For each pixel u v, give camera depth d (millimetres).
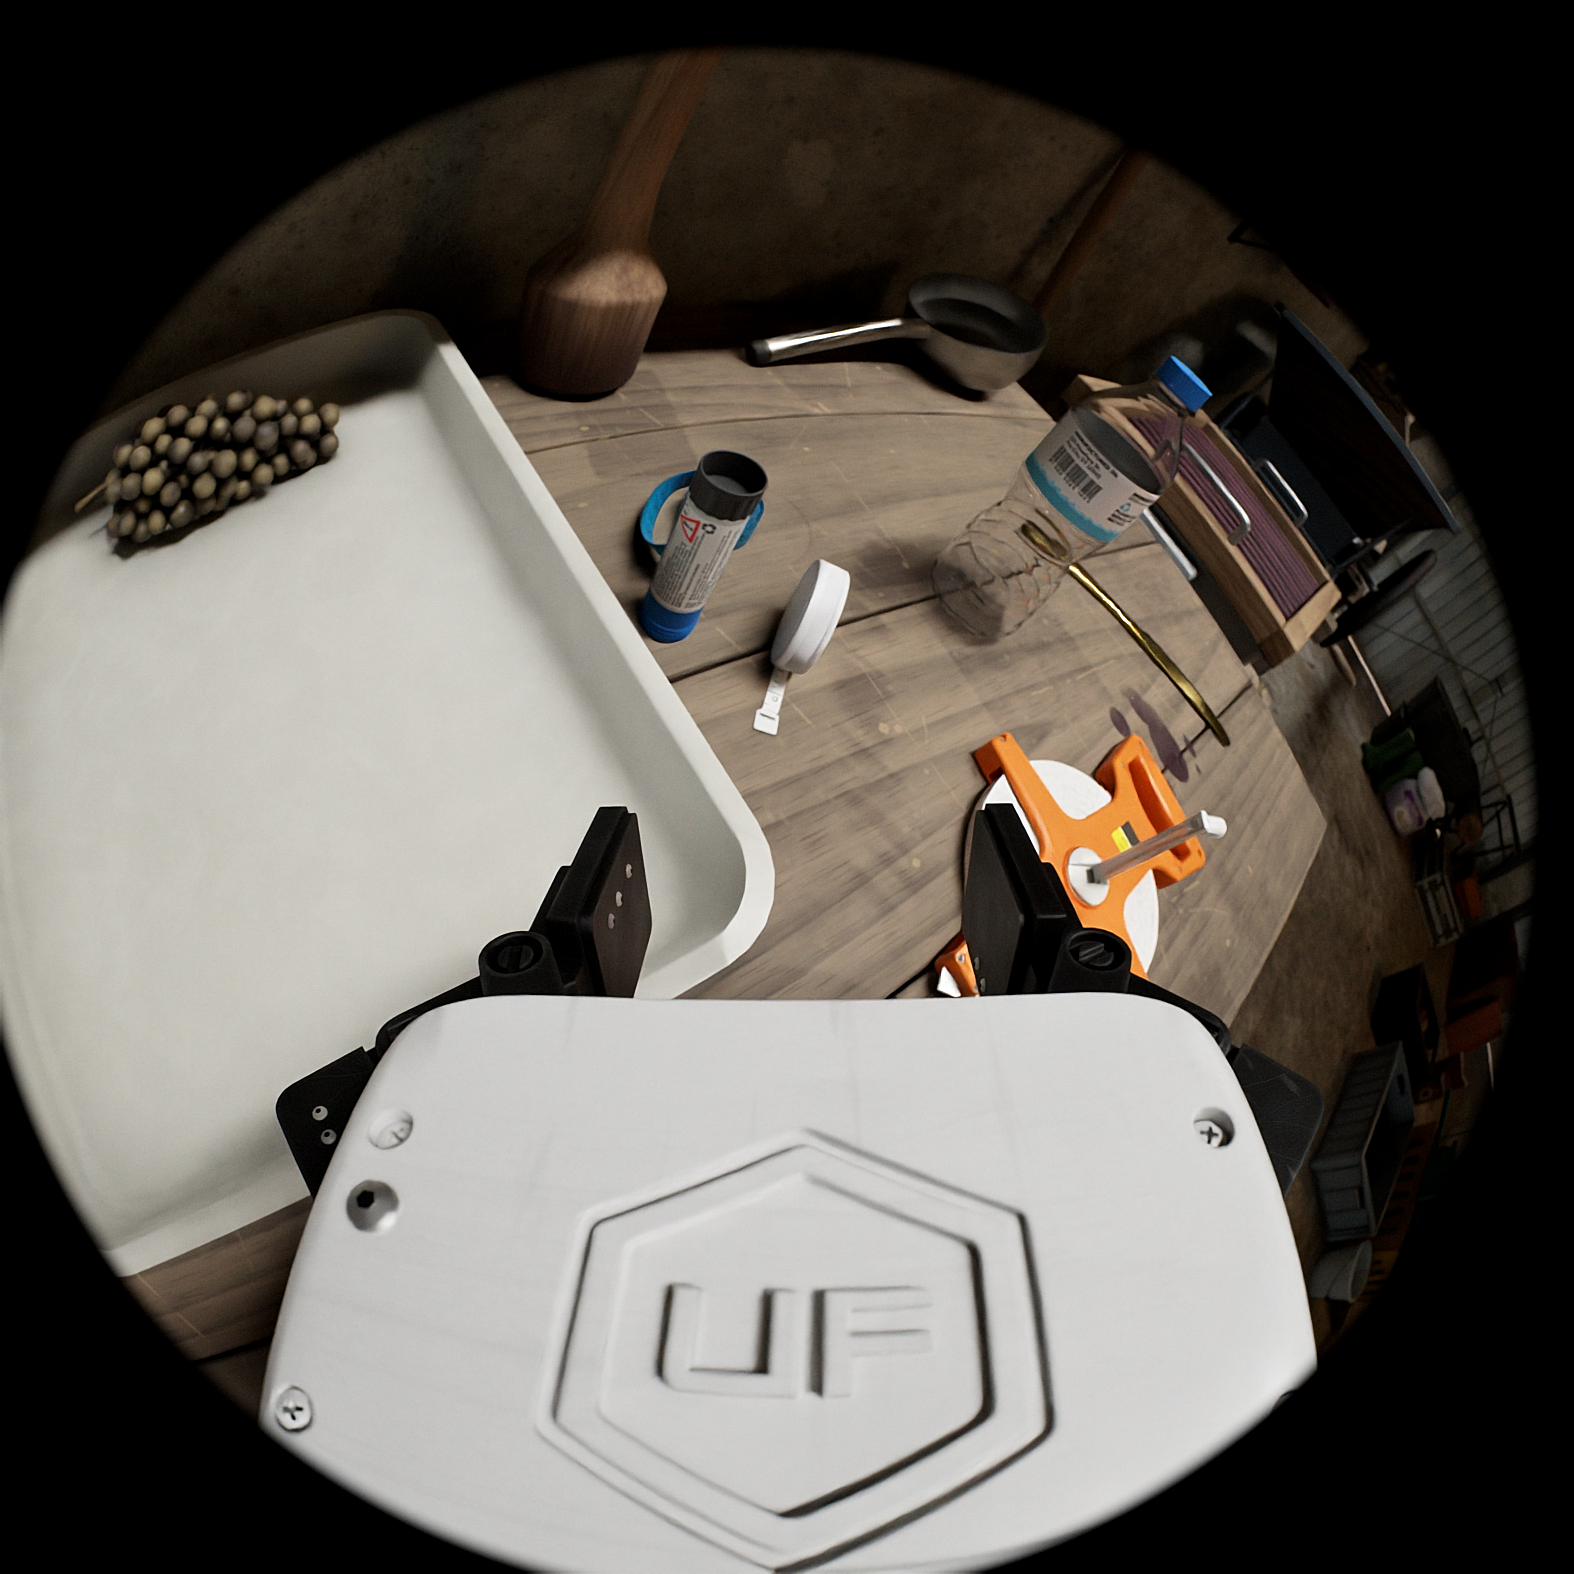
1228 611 601
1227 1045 86
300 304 265
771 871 243
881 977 288
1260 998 1586
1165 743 428
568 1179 56
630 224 259
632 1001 77
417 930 227
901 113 305
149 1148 154
